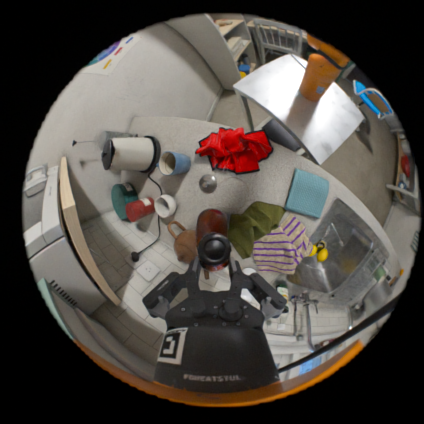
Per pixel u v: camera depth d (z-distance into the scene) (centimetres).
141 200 48.3
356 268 30.5
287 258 36.0
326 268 53.6
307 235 36.9
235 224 42.5
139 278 37.6
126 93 29.2
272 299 8.8
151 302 7.6
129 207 43.2
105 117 28.8
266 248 41.6
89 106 15.7
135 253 42.7
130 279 35.0
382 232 21.0
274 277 46.2
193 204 47.3
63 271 6.2
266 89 27.5
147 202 49.9
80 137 21.6
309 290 42.3
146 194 54.6
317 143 29.0
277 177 35.1
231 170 38.4
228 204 42.9
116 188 50.2
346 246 44.9
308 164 30.5
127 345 11.6
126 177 57.1
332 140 26.2
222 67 54.8
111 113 30.4
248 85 28.7
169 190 49.1
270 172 35.4
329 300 39.8
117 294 26.4
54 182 8.9
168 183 48.3
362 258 29.1
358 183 79.2
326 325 29.9
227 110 105.9
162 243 60.4
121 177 59.0
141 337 17.4
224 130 34.7
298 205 34.1
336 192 29.2
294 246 35.5
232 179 39.8
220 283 51.6
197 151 37.1
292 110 27.9
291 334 29.9
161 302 8.4
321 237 51.3
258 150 32.7
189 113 83.9
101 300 16.9
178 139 41.0
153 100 47.7
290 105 27.4
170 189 48.8
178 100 64.3
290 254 34.6
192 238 41.7
